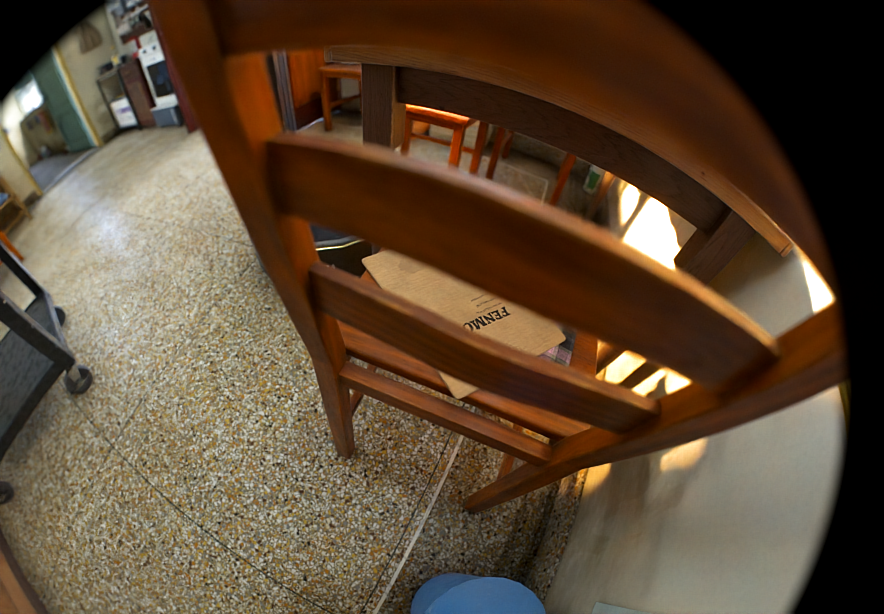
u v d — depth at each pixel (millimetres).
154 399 874
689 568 256
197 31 66
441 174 118
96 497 731
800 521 118
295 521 744
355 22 61
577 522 616
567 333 449
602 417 236
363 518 751
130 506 731
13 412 633
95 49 1247
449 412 422
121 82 1572
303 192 163
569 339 445
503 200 111
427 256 161
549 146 1473
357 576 690
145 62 1396
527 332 443
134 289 1079
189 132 1817
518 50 52
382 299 238
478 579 456
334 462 809
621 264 106
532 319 453
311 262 251
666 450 423
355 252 863
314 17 62
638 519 420
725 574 193
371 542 726
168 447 812
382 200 143
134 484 759
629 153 297
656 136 51
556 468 383
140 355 942
